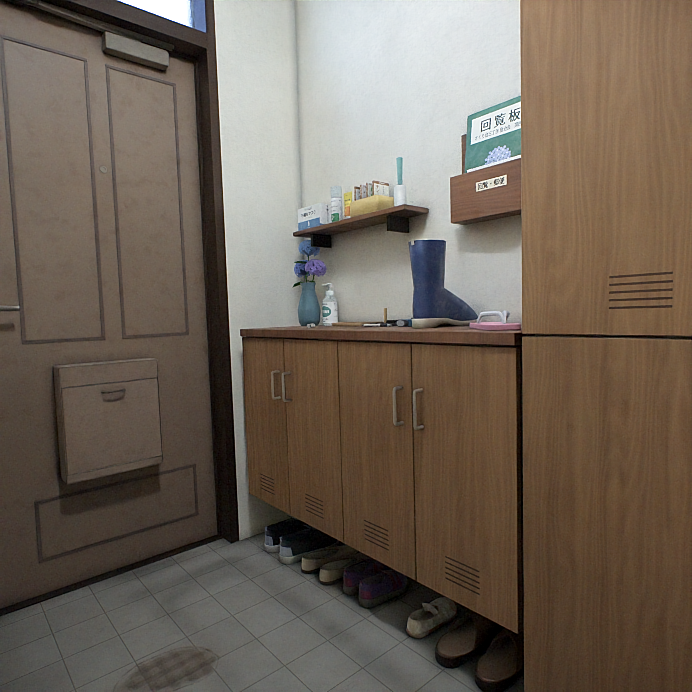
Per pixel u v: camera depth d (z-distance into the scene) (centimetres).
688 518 88.1
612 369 96.2
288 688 133.3
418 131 180.2
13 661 147.3
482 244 162.9
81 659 147.2
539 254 106.0
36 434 178.7
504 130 151.0
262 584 185.1
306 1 224.6
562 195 101.3
